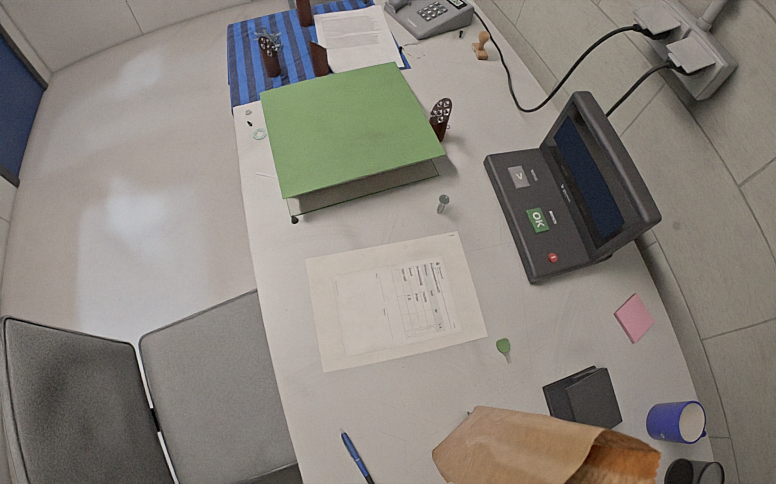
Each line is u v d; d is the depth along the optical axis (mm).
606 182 542
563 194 677
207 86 1850
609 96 715
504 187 691
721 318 528
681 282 629
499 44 941
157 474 649
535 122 818
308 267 657
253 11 2162
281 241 678
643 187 490
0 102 1447
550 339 607
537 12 850
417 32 917
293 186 639
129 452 602
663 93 566
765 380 417
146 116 1765
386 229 692
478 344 605
